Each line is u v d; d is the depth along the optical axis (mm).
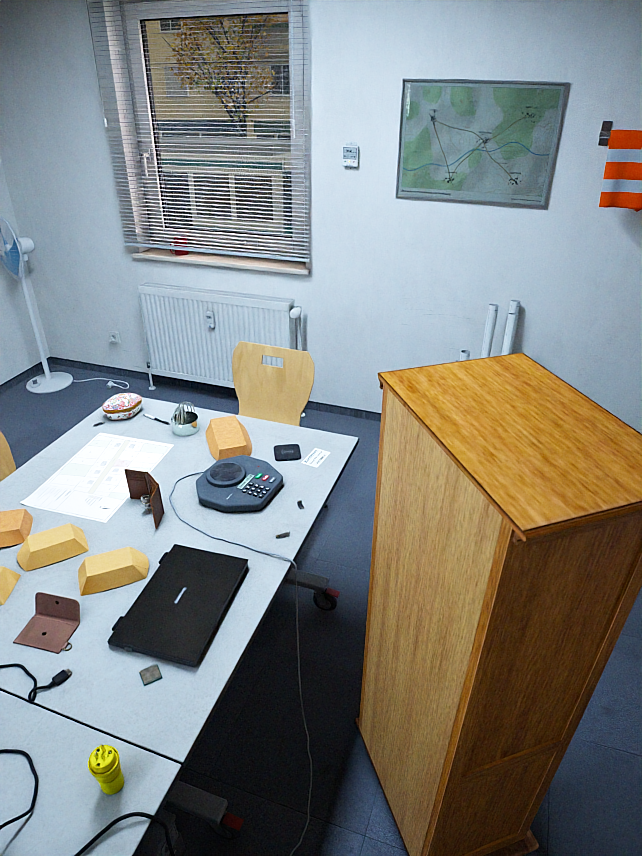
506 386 1076
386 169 2780
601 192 2410
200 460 1878
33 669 1205
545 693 1061
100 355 4030
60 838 925
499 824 1365
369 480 3012
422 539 1048
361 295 3156
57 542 1478
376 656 1443
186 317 3446
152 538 1560
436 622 1045
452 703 1031
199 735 1095
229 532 1582
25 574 1440
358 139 2752
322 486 1761
